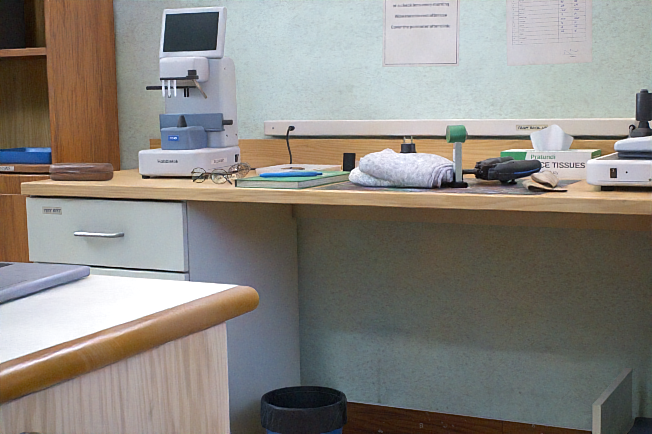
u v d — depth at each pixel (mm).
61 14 3000
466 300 2833
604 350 2686
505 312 2789
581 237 2679
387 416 2959
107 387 1073
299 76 2975
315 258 3019
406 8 2813
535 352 2766
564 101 2658
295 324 3020
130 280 1337
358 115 2910
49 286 1281
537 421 2785
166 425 1165
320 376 3056
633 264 2630
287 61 2986
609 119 2582
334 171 2620
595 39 2608
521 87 2702
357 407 2997
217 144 2809
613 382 2492
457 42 2762
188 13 2811
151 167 2726
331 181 2504
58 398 1009
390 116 2869
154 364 1141
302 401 2740
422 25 2799
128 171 3011
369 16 2862
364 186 2394
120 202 2590
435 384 2901
